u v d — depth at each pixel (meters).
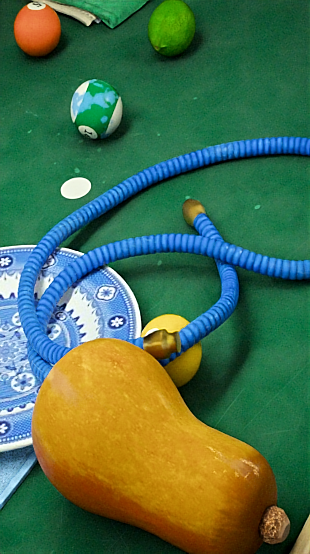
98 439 0.971
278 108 1.413
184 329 1.092
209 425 1.101
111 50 1.545
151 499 0.966
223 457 0.958
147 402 0.982
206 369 1.149
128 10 1.585
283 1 1.568
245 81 1.459
